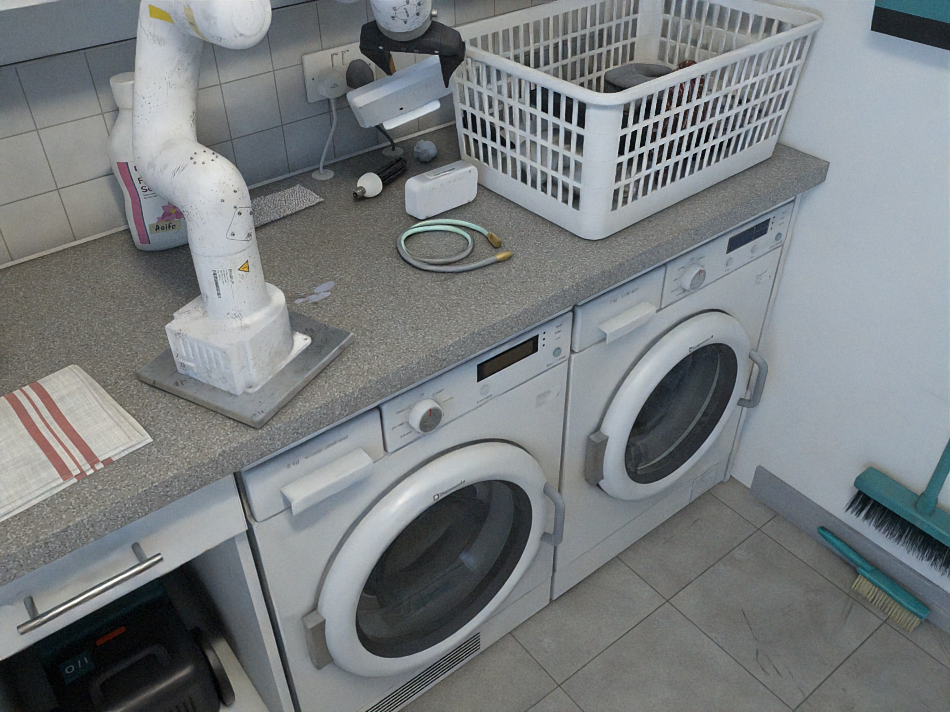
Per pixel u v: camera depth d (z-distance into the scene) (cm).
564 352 141.2
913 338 161.9
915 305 158.9
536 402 143.9
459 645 169.8
